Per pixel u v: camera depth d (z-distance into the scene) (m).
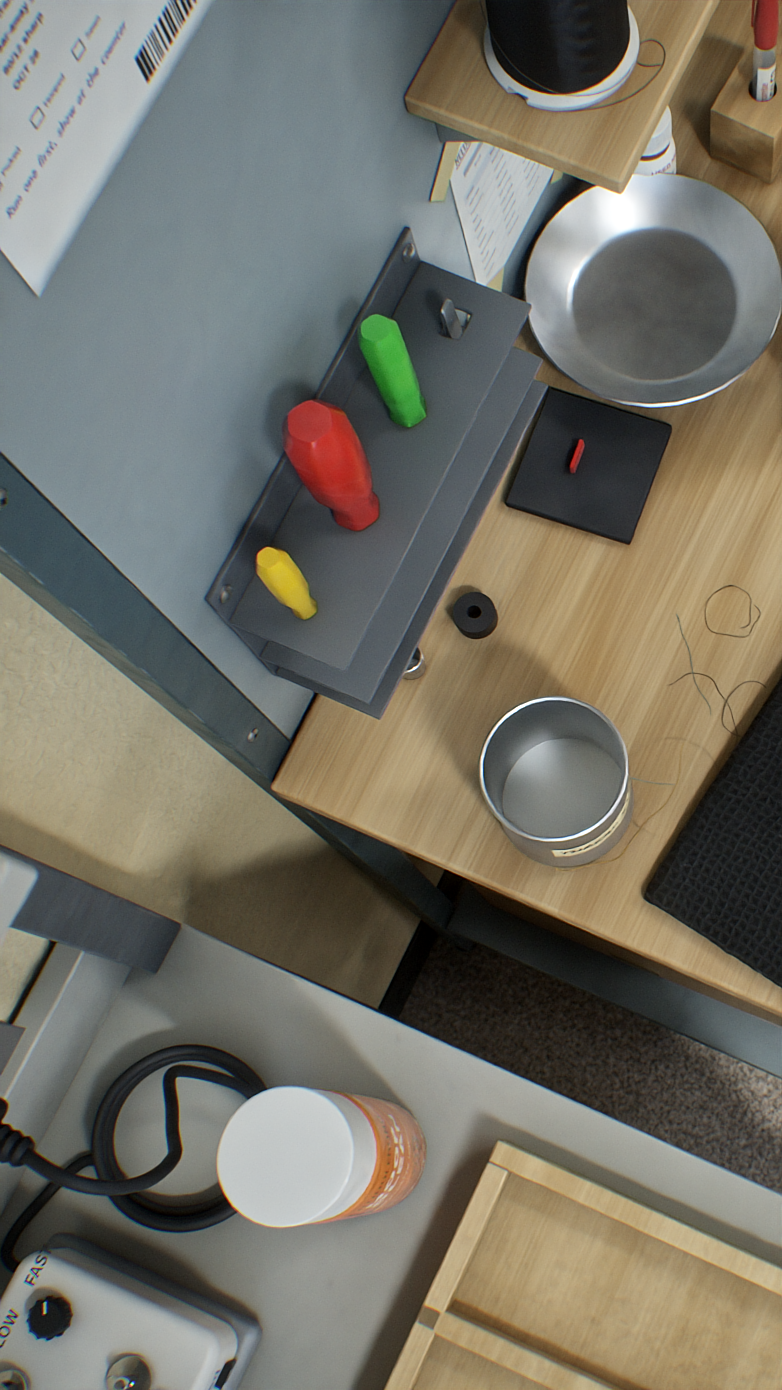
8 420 0.553
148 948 0.893
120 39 0.527
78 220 0.544
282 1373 0.869
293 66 0.639
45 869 0.736
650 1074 1.737
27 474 0.577
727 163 1.036
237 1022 0.915
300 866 1.221
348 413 0.812
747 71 0.998
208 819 1.006
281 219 0.680
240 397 0.710
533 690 0.952
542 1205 0.881
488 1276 0.872
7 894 0.387
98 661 0.787
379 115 0.729
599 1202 0.863
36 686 0.740
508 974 1.764
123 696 0.827
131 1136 0.900
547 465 0.979
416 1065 0.909
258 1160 0.708
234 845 1.068
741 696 0.951
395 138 0.754
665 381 0.987
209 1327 0.824
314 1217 0.702
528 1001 1.757
